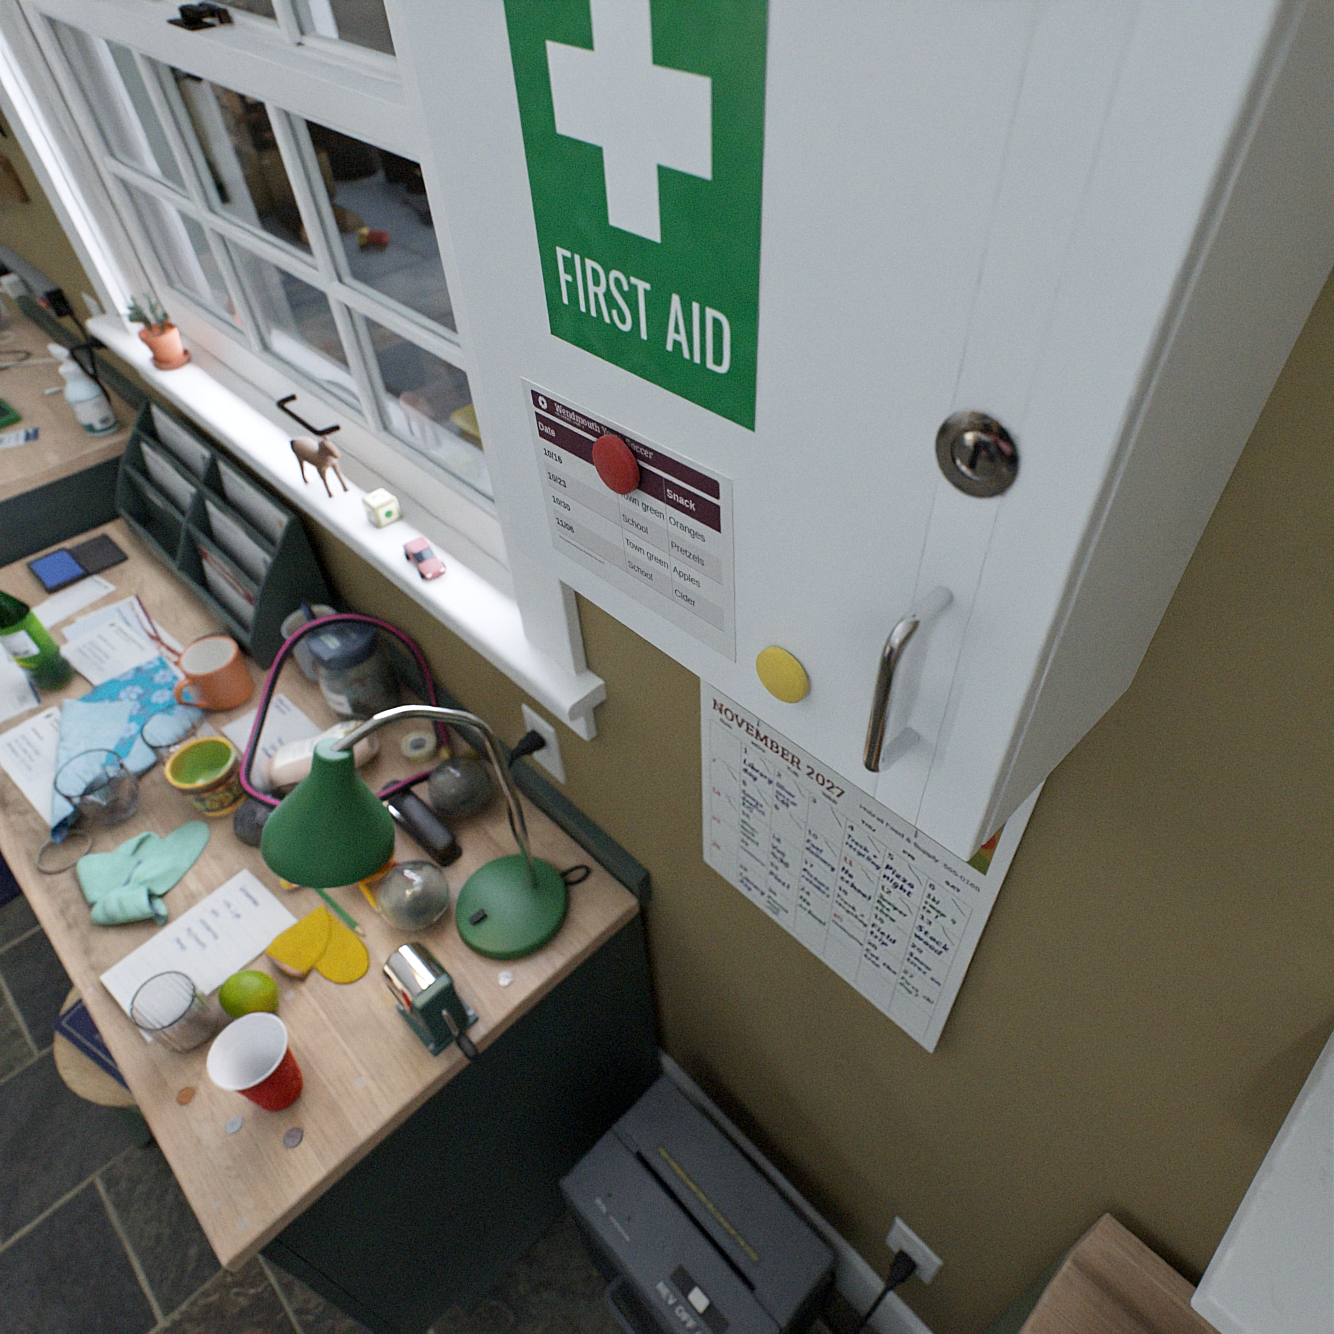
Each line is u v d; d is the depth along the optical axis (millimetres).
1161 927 566
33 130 1393
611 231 364
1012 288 257
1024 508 292
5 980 1995
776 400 347
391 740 1420
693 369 371
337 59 888
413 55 398
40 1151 1749
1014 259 252
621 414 425
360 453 1281
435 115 409
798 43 266
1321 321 342
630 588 505
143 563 1759
